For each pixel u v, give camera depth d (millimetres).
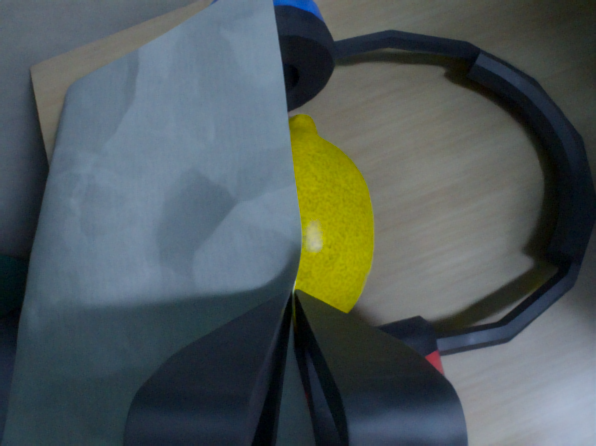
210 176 171
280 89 161
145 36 273
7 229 487
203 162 174
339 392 70
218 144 172
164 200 181
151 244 180
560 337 205
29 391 182
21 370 187
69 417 176
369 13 263
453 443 66
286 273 149
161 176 184
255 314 113
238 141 166
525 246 218
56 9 259
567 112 235
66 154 209
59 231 197
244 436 65
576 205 205
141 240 182
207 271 166
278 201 151
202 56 185
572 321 206
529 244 218
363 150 239
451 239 222
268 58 167
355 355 84
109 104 207
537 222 220
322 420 104
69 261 191
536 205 223
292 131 185
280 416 142
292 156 167
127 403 174
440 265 219
